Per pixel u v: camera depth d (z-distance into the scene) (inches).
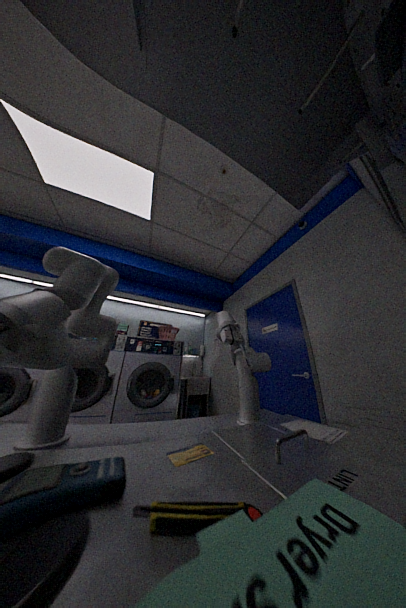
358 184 44.03
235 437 12.87
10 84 28.94
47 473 5.34
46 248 68.18
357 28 5.93
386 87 6.83
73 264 13.20
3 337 5.27
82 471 5.79
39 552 3.38
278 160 15.31
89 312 18.01
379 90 7.14
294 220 66.88
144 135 39.50
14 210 56.84
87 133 37.41
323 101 10.63
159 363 74.28
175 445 11.17
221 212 64.45
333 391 41.63
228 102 11.17
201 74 9.62
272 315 72.25
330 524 2.61
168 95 10.67
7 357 5.07
